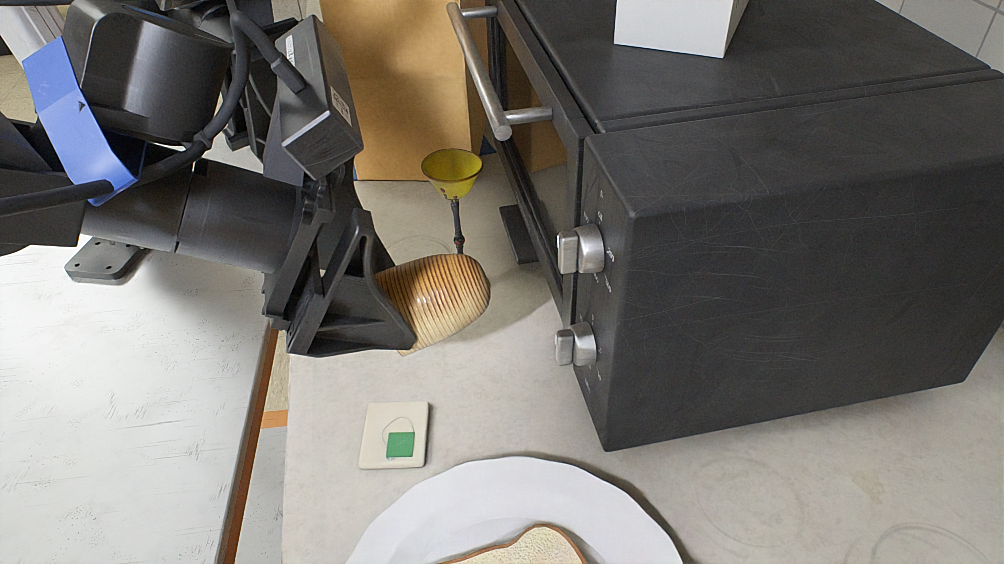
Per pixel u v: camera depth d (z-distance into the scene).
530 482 0.480
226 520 0.546
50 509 0.556
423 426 0.531
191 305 0.734
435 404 0.555
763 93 0.439
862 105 0.422
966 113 0.410
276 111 0.360
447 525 0.467
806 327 0.438
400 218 0.749
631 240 0.359
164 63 0.327
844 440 0.515
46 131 0.313
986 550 0.448
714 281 0.393
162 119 0.337
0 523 0.548
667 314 0.403
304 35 0.379
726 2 0.456
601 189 0.390
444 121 0.746
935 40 0.490
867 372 0.487
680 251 0.371
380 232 0.732
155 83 0.329
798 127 0.405
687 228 0.361
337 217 0.458
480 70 0.513
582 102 0.444
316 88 0.328
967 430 0.518
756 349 0.443
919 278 0.428
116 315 0.726
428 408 0.546
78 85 0.315
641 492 0.489
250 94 0.485
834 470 0.496
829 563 0.445
